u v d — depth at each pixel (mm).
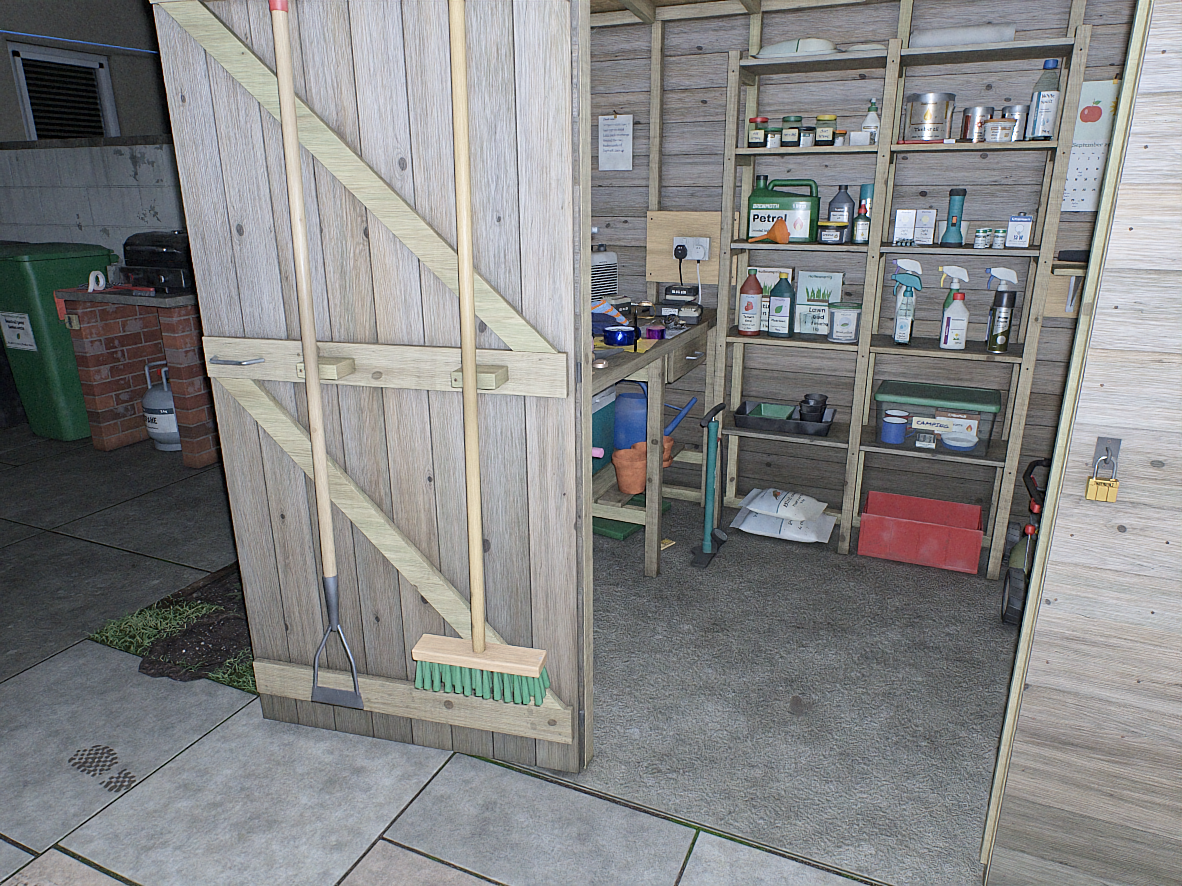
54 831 1719
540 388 1565
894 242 2792
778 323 2907
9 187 4953
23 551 3055
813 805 1775
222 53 1519
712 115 3048
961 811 1756
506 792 1824
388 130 1505
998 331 2618
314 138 1525
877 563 2913
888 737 1992
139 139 4377
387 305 1615
